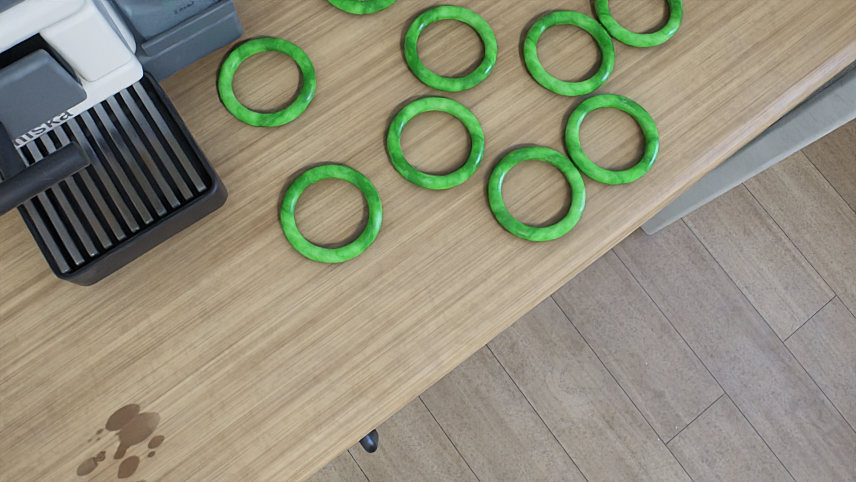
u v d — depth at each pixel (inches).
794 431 54.04
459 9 21.05
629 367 54.46
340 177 19.58
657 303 55.93
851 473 53.50
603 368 54.30
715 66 21.66
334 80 20.66
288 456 17.89
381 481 51.08
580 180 19.92
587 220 20.08
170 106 18.32
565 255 19.77
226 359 18.41
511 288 19.42
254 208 19.50
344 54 20.90
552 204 20.13
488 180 20.18
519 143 20.54
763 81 21.65
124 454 17.61
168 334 18.47
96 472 17.47
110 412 17.86
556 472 52.07
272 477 17.74
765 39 22.04
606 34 21.19
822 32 22.27
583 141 20.70
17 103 10.88
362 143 20.21
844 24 22.41
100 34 11.14
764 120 21.43
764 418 54.14
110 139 19.24
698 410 53.96
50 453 17.51
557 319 55.05
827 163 60.17
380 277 19.25
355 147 20.17
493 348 54.13
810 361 55.56
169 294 18.74
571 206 19.80
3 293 18.44
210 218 19.34
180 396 18.09
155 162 19.16
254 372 18.37
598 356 54.52
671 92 21.32
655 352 54.90
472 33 21.37
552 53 21.38
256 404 18.17
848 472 53.50
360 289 19.12
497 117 20.71
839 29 22.34
